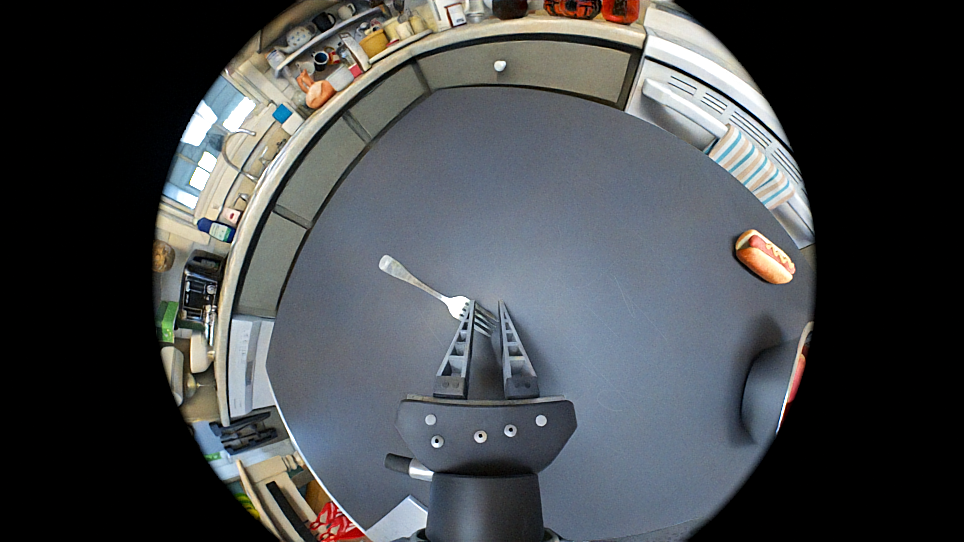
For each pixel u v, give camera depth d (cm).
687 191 15.6
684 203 15.5
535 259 18.8
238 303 27.9
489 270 19.7
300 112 43.1
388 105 45.4
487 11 32.5
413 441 6.0
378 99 40.9
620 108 31.1
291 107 35.8
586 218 18.5
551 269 18.1
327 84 34.8
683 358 11.9
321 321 24.6
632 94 23.0
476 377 17.1
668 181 16.7
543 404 7.8
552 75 31.9
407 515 12.1
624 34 11.9
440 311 19.8
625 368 13.8
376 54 41.0
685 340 12.3
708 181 14.7
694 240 14.2
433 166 26.5
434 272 21.2
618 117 21.4
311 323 25.3
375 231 25.7
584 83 29.6
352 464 16.6
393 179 28.3
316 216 47.3
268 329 40.8
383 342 20.5
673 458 8.5
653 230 16.1
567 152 21.4
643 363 13.3
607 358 14.6
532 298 17.9
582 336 15.8
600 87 28.2
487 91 31.4
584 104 23.8
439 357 18.5
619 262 16.5
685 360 11.8
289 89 31.3
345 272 25.4
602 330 15.4
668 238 15.4
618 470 10.3
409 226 24.1
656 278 15.0
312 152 34.4
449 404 7.9
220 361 20.2
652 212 16.6
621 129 20.6
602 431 12.5
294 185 34.6
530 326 17.2
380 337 20.8
